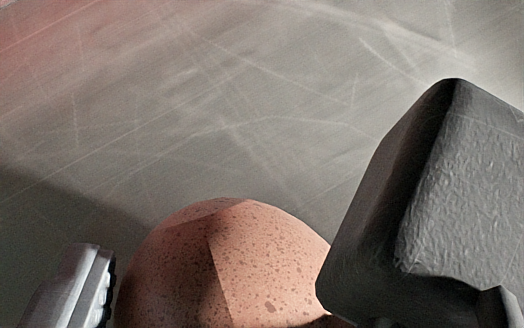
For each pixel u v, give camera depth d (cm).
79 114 24.7
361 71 25.3
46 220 24.3
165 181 24.6
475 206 7.1
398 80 25.3
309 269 19.3
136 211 24.4
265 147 24.9
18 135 24.5
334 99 25.1
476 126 7.4
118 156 24.6
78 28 25.0
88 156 24.6
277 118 25.0
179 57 25.1
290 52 25.3
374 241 7.0
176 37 25.2
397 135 8.0
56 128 24.6
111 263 19.9
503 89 25.5
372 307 7.7
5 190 24.3
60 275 18.5
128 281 20.0
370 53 25.4
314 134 25.0
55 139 24.6
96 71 24.9
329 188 24.8
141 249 20.4
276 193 24.7
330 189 24.8
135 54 25.0
